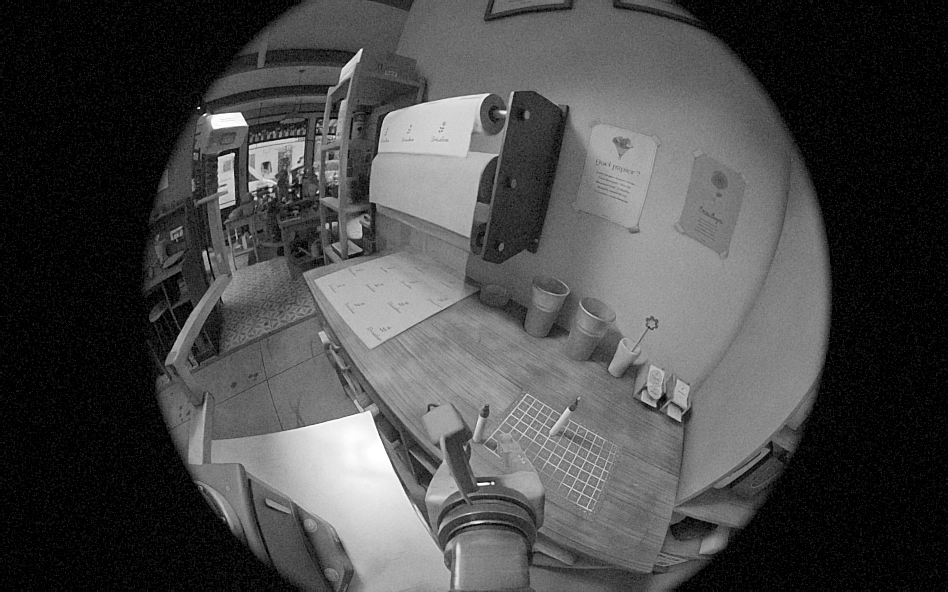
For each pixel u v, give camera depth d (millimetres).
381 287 830
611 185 586
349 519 221
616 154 539
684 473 323
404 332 651
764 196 258
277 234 2364
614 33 325
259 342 1338
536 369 615
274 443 275
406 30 760
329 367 1416
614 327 723
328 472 284
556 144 627
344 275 854
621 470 358
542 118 510
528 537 87
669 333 596
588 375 617
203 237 1002
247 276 2037
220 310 1394
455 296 864
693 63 222
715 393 401
